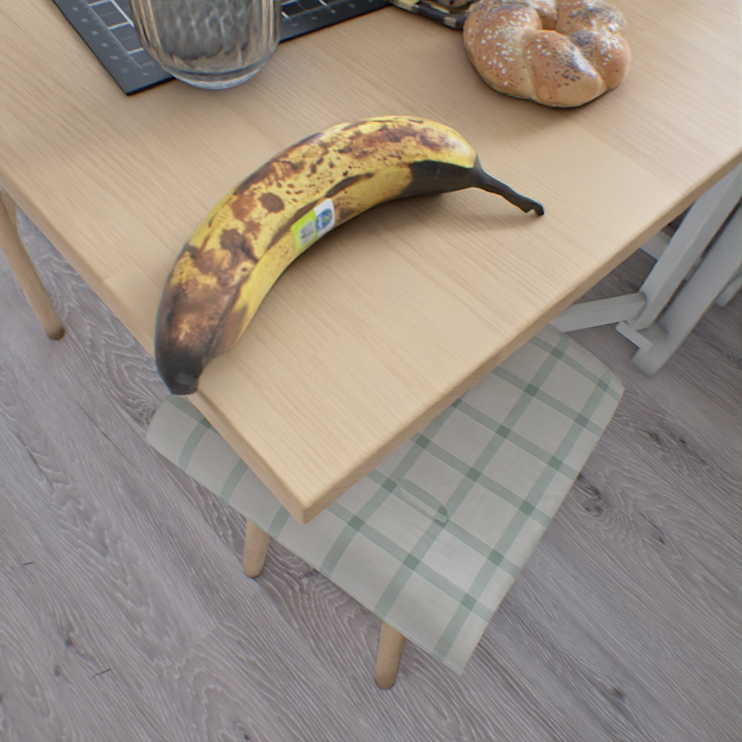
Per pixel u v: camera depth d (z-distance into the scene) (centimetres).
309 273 28.5
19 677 86.9
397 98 35.0
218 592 93.9
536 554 99.2
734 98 36.5
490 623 93.7
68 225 29.2
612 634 93.8
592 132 34.3
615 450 109.0
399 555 49.8
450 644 47.5
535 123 34.5
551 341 63.1
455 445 57.1
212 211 25.6
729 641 94.2
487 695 88.8
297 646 90.7
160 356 23.1
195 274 23.9
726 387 116.7
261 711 86.4
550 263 29.5
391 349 26.7
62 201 29.9
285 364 26.1
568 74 33.2
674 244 92.4
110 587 93.4
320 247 29.3
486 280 28.8
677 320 104.5
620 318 103.1
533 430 58.0
